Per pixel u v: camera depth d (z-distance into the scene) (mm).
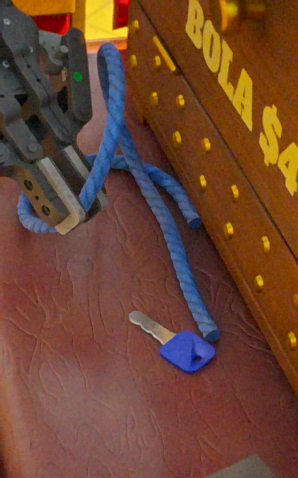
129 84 783
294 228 558
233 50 595
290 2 521
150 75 735
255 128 584
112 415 585
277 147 561
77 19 1108
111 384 601
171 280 661
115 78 619
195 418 587
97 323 633
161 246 682
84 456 565
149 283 658
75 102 641
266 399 599
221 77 617
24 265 664
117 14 883
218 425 584
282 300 587
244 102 592
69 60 651
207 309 645
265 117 569
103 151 607
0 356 616
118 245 681
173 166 721
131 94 796
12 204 703
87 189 613
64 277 658
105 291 652
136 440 575
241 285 640
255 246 610
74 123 641
